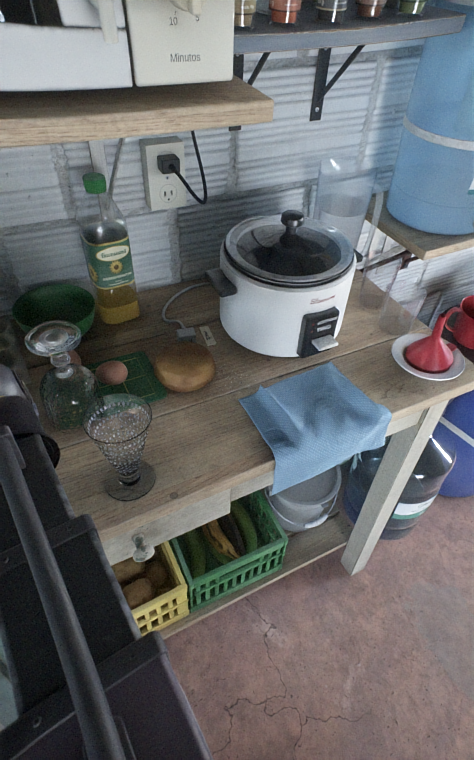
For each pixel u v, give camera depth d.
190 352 0.847
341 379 0.866
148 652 0.306
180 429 0.780
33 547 0.322
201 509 0.777
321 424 0.796
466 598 1.489
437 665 1.355
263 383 0.867
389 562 1.552
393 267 1.408
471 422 1.472
